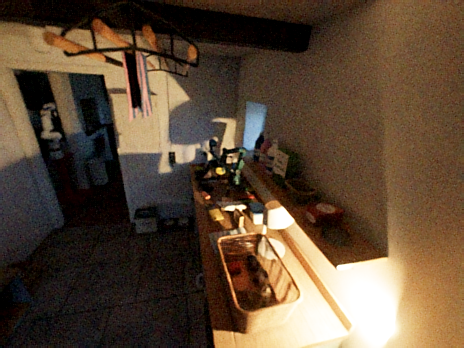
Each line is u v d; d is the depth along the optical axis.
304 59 1.163
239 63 2.371
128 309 1.799
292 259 1.284
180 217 3.087
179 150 2.646
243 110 2.314
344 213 0.866
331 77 0.964
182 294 1.963
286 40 1.087
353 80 0.843
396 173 0.689
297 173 1.283
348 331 0.901
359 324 0.865
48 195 2.518
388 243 0.727
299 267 1.228
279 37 1.073
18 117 2.104
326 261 1.052
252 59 1.969
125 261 2.280
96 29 0.468
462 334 0.540
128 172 2.617
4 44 1.861
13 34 1.803
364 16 0.782
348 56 0.863
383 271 0.750
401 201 0.677
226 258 1.213
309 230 0.844
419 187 0.624
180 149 2.644
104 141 4.372
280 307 0.800
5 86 1.976
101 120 4.512
